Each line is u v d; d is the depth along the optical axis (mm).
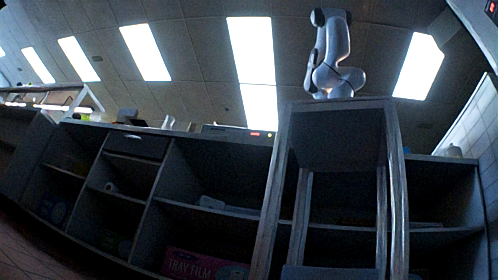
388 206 1684
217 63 3851
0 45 4191
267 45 3404
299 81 3834
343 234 1111
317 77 1163
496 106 932
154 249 1251
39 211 1281
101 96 5186
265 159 1432
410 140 4350
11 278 266
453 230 928
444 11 2108
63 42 3916
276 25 3124
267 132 1407
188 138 1413
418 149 4519
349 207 1772
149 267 1192
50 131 1581
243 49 3538
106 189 1356
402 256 484
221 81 4162
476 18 1150
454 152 1177
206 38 3492
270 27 3158
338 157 1093
